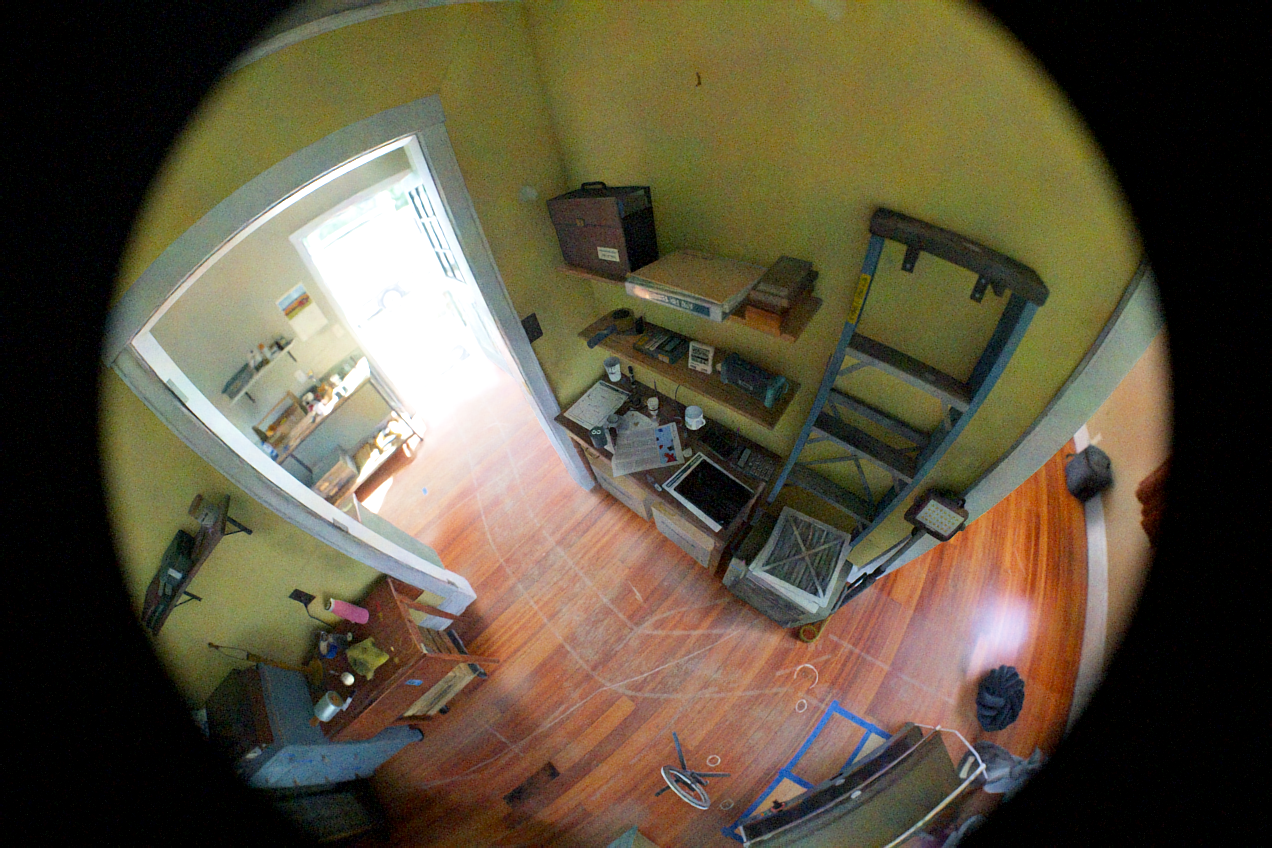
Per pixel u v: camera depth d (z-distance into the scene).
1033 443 0.417
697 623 1.447
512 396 2.846
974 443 0.579
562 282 1.261
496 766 0.975
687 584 1.597
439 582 1.398
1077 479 1.054
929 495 0.709
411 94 0.497
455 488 2.245
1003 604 0.966
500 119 0.727
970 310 0.442
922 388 0.537
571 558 1.790
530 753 1.039
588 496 2.059
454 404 2.925
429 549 1.822
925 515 0.728
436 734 1.072
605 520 1.929
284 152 0.342
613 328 1.229
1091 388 0.249
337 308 1.941
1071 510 1.045
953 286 0.447
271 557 0.665
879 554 1.130
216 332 1.137
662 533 1.818
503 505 2.095
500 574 1.760
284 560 0.713
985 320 0.424
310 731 0.516
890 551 1.031
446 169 0.700
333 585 0.915
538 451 2.372
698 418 1.310
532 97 0.744
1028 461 0.443
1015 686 0.576
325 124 0.383
